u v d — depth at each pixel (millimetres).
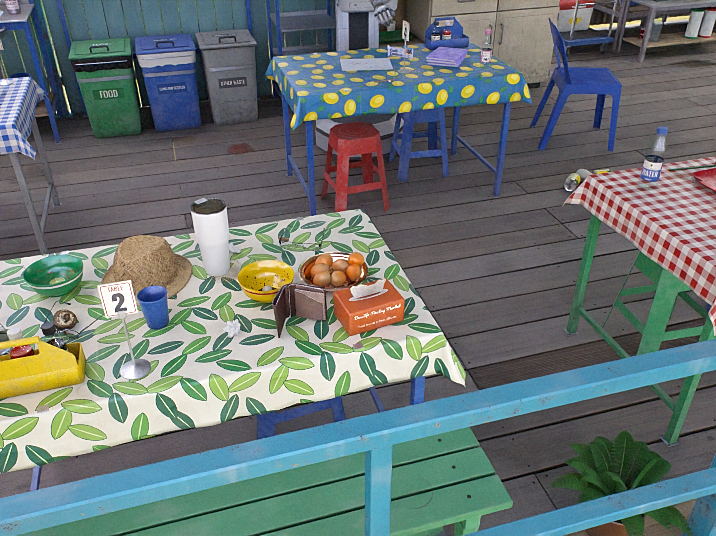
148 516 1614
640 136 4714
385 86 3369
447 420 1164
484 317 2977
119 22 4884
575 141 4642
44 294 1819
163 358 1643
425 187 4062
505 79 3518
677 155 4428
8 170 4291
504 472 2264
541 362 2726
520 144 4605
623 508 1516
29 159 4431
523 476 2265
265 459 1088
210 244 1865
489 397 1202
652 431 2416
